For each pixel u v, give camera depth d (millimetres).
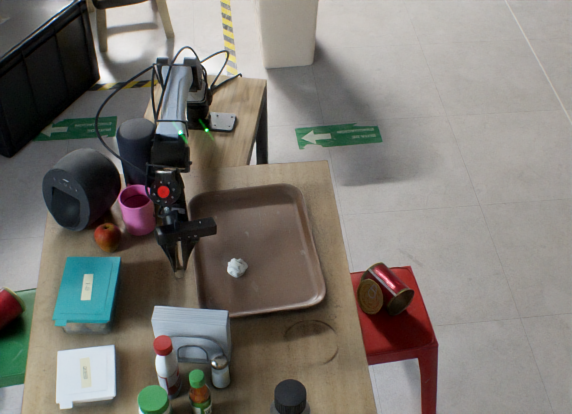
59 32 3123
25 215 2918
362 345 1656
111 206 1926
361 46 3652
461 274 2737
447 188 3023
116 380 1595
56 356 1632
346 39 3690
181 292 1749
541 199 2986
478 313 2624
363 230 2874
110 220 1895
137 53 3610
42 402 1558
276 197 1944
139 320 1697
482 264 2768
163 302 1730
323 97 3394
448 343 2543
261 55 3543
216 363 1526
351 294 1747
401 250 2810
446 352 2519
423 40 3690
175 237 1608
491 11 3869
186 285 1762
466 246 2824
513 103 3377
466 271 2746
